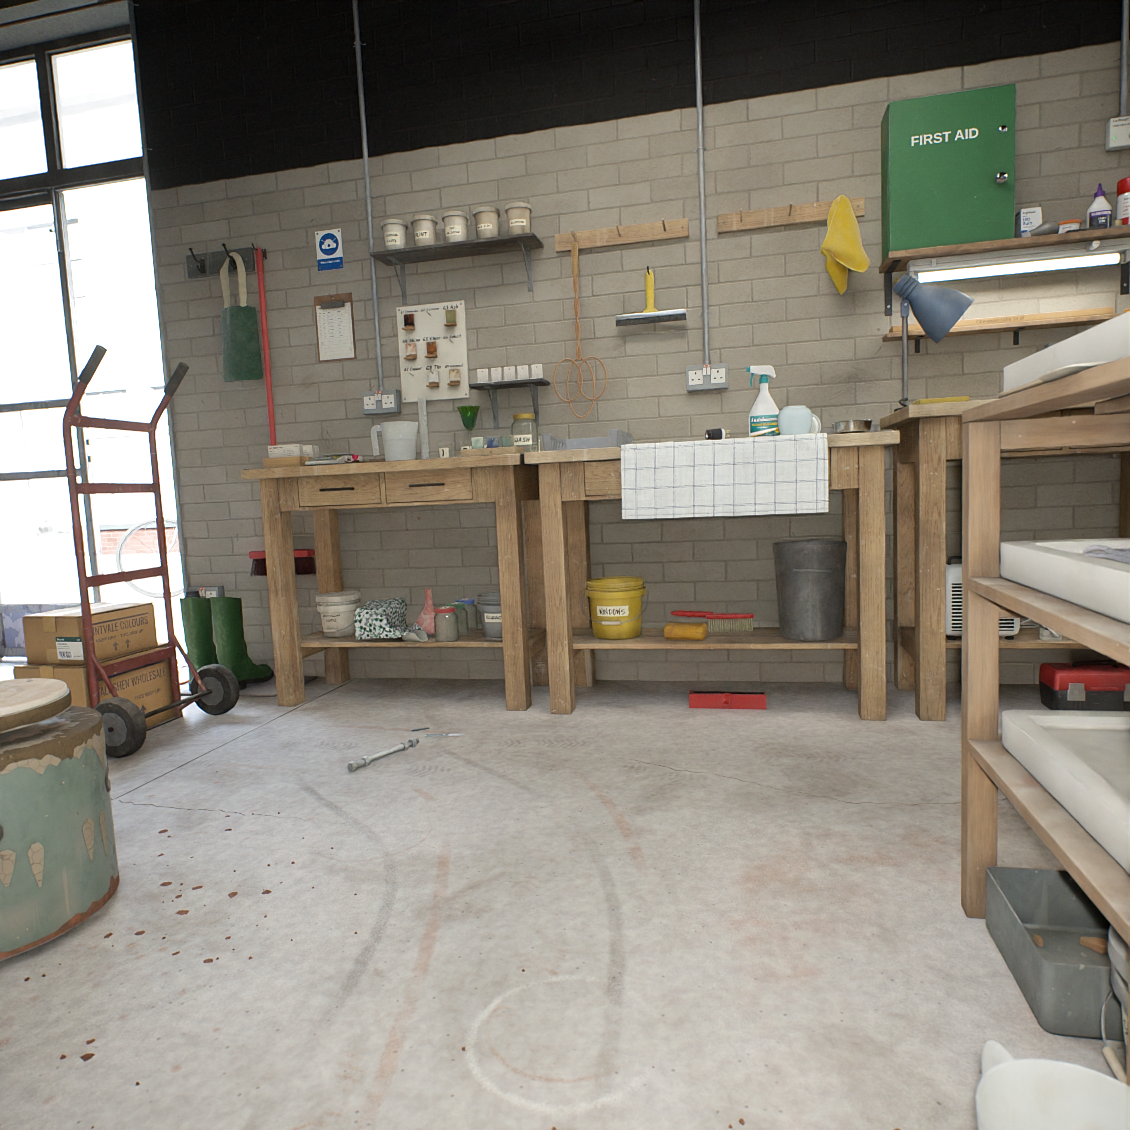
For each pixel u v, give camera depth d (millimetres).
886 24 2542
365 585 3165
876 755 2040
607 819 1721
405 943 1277
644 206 2769
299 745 2349
